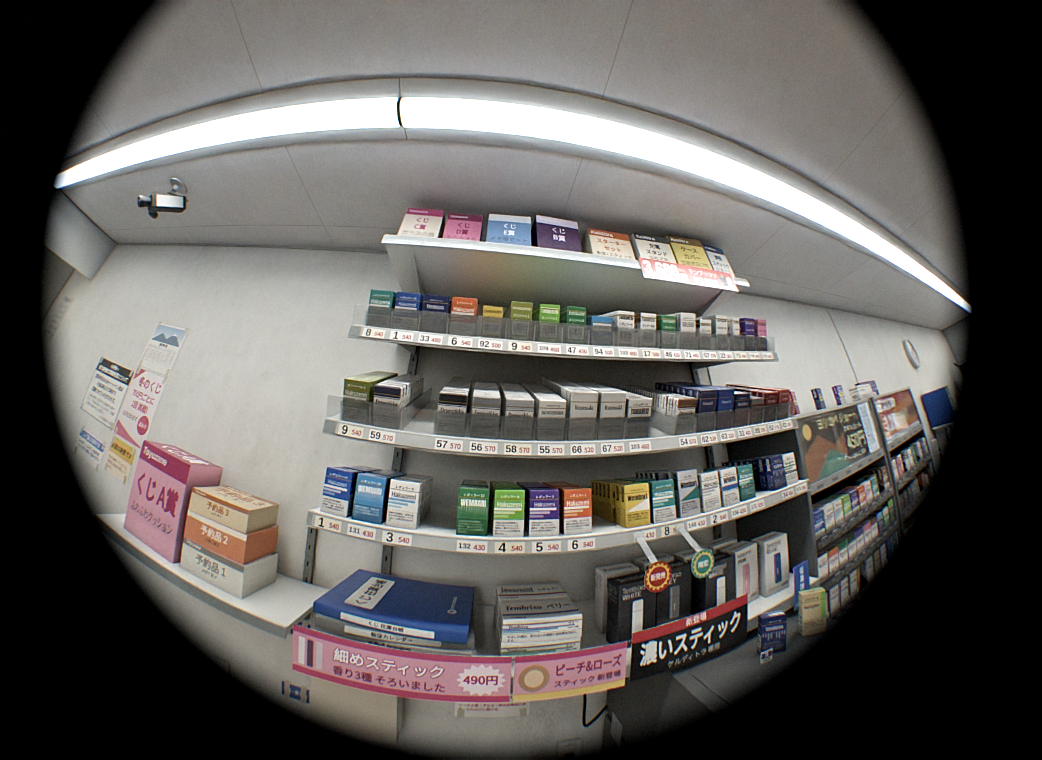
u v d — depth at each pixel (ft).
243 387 2.384
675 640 0.906
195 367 2.360
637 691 0.907
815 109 1.405
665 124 1.896
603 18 1.313
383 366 2.773
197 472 1.409
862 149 1.492
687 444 1.623
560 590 1.472
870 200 1.920
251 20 1.111
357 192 2.708
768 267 3.334
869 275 3.087
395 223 3.123
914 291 3.223
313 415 2.393
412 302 1.948
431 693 0.713
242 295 2.965
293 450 2.175
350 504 1.328
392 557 1.830
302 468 2.105
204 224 2.945
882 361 3.584
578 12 1.301
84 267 2.377
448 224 2.661
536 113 1.888
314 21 1.253
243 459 2.005
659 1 1.143
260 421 2.245
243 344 2.635
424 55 1.588
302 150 2.200
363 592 1.253
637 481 1.728
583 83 1.740
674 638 0.915
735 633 0.871
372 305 1.920
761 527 1.777
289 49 1.384
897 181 1.565
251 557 1.217
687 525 1.326
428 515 1.676
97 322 2.230
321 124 1.879
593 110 1.883
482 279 2.796
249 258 3.285
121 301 2.526
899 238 2.212
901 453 1.655
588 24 1.363
